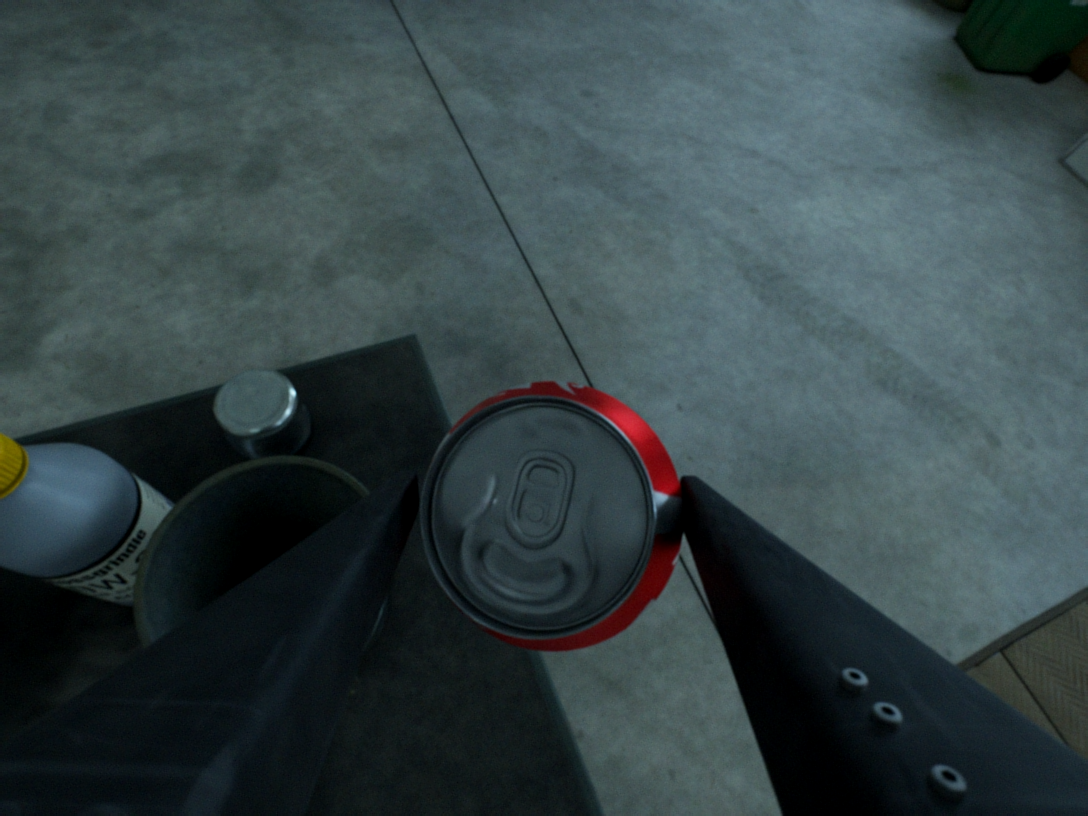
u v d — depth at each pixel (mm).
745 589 91
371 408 551
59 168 1667
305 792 74
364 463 524
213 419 526
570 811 419
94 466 348
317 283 1587
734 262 1820
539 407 124
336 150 1839
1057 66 2499
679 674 1225
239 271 1574
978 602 1383
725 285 1769
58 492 322
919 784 56
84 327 1438
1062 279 1972
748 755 1168
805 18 2595
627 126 2076
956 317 1825
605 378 1555
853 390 1638
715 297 1741
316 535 104
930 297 1853
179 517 340
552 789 424
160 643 76
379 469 523
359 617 95
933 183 2137
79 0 2035
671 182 1962
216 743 60
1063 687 1302
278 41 2062
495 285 1659
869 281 1853
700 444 1495
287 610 82
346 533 105
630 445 115
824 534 1418
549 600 117
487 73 2122
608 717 1170
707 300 1731
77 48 1916
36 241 1540
